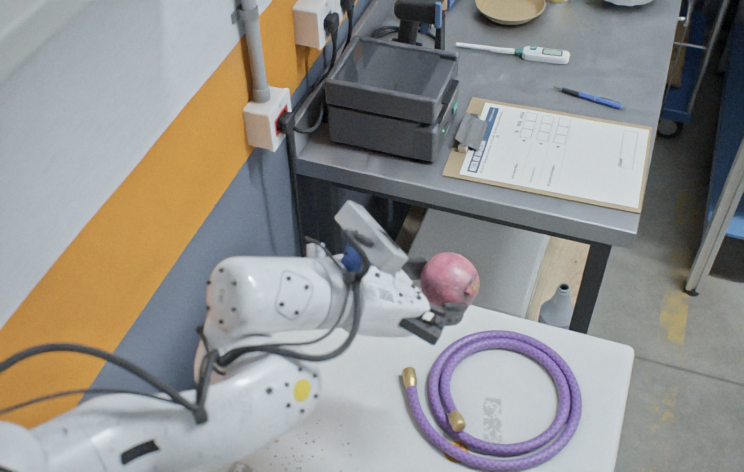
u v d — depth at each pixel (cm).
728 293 237.1
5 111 77.0
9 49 38.7
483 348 122.4
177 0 100.7
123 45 92.3
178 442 68.8
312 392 75.3
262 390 71.6
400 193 144.2
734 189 207.6
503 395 117.6
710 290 238.1
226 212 128.6
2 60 38.4
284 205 151.9
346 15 159.5
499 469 108.7
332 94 141.1
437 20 149.4
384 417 115.7
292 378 73.6
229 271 77.4
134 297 107.8
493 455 111.2
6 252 81.8
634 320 231.5
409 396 116.3
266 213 144.5
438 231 188.8
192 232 119.2
